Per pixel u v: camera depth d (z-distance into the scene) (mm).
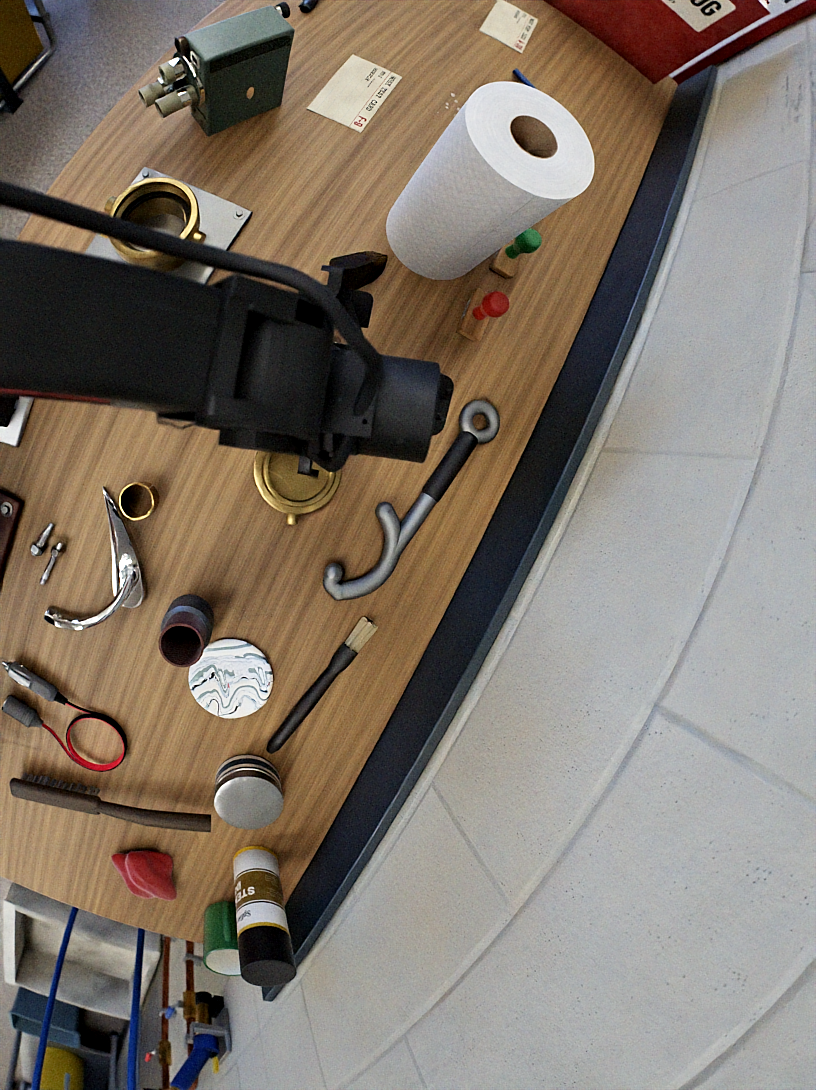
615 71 525
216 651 525
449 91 472
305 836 617
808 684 217
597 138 543
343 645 564
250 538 524
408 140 477
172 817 512
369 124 459
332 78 428
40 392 138
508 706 462
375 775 587
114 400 158
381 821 529
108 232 138
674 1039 162
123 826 536
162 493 486
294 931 574
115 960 1455
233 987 703
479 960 325
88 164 374
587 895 281
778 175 335
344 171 467
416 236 446
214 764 559
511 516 568
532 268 557
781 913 163
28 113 857
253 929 452
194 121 399
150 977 1286
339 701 592
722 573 308
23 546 446
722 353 373
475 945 338
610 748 333
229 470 504
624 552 409
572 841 321
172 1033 900
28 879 501
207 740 551
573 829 326
